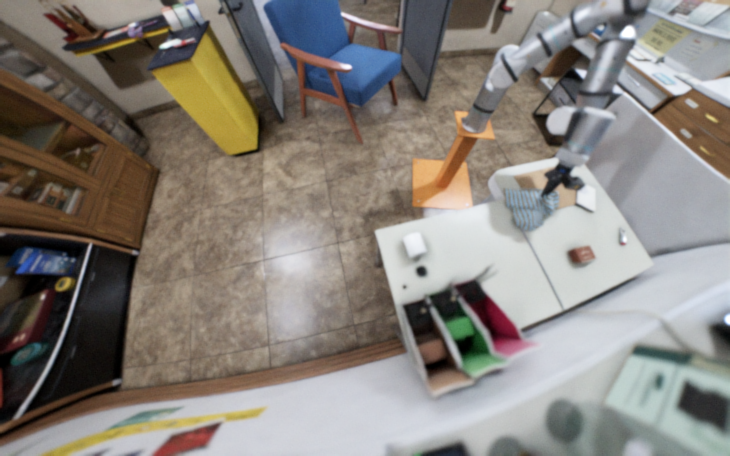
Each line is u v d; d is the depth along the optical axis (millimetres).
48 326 918
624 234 780
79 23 1330
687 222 835
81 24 1333
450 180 1653
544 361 459
